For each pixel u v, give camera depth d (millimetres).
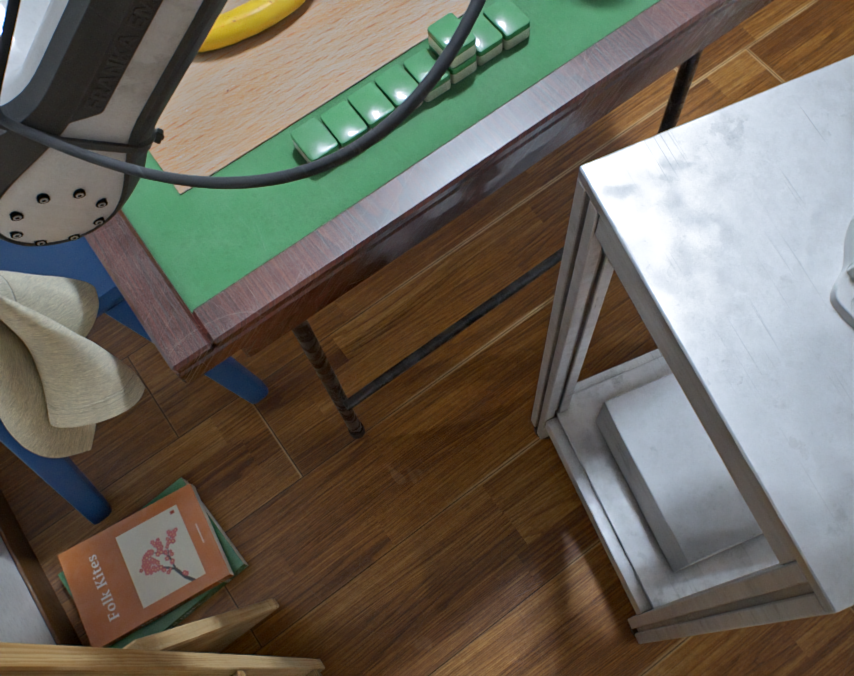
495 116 763
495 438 1451
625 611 1340
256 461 1464
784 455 614
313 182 765
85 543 1378
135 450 1485
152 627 1349
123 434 1497
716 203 689
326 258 723
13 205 396
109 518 1445
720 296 660
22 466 1488
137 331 1179
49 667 492
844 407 624
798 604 631
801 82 724
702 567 1213
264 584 1390
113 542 1376
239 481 1453
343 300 1561
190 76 812
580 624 1338
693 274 668
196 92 805
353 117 761
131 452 1484
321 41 817
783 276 663
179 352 701
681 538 1131
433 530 1403
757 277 664
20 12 397
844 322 646
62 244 1107
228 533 1423
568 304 911
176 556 1361
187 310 716
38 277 806
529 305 1534
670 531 1139
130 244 740
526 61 796
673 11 790
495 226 1595
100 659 565
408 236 836
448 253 1582
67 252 1102
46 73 355
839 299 643
